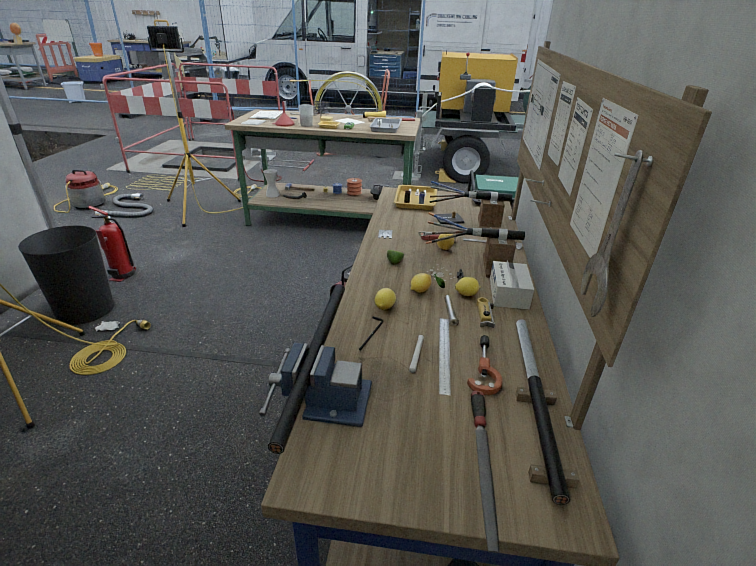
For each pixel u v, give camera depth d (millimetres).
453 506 852
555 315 1505
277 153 5980
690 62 817
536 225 1898
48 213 2956
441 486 887
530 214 2037
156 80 4565
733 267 651
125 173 5124
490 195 1896
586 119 1095
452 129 4811
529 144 1753
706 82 761
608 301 868
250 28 9245
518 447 972
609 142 934
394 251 1622
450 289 1516
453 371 1171
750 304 610
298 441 970
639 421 880
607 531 818
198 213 4202
